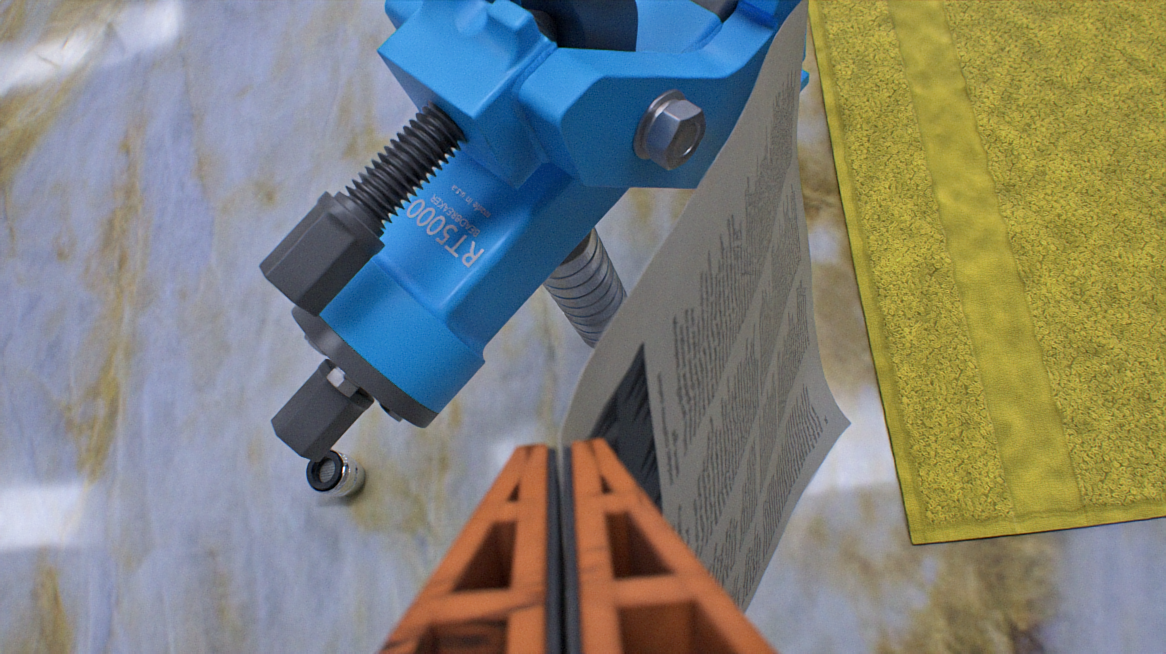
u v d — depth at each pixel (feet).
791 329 1.015
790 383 1.053
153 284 1.660
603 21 0.766
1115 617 1.034
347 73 1.738
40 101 1.999
